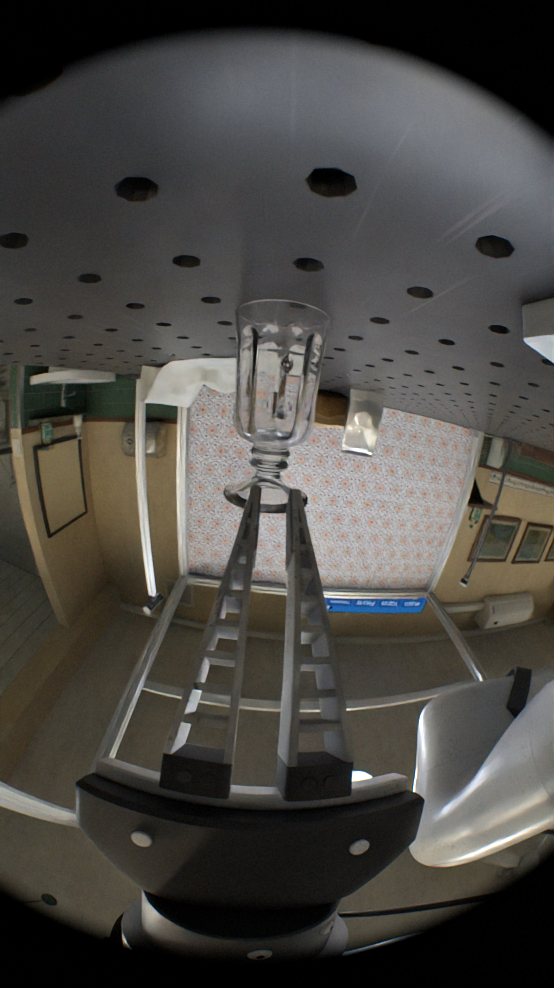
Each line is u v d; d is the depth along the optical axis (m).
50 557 1.477
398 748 1.092
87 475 1.855
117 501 1.935
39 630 1.750
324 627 0.078
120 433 1.752
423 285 0.071
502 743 0.055
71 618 1.674
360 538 1.188
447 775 0.077
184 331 0.202
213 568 1.297
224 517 1.199
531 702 0.058
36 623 1.810
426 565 1.217
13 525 2.228
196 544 1.257
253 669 1.853
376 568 1.238
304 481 1.118
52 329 0.148
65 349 0.235
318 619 0.084
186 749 0.056
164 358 0.353
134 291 0.108
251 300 0.127
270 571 1.279
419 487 1.084
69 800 0.561
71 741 0.961
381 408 0.545
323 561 1.241
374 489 1.105
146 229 0.055
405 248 0.052
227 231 0.060
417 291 0.082
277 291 0.111
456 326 0.096
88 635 1.726
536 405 0.165
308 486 1.124
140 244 0.064
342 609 1.936
